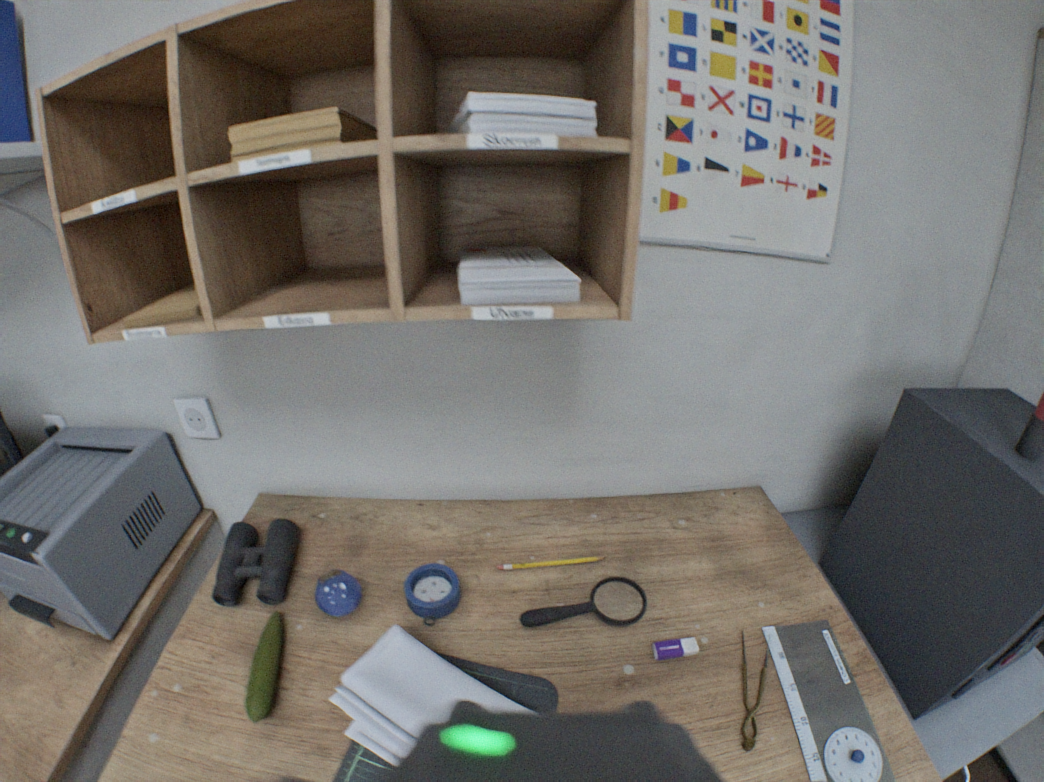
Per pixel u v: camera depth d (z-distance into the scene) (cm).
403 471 73.8
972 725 33.2
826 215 52.6
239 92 32.9
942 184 48.9
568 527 70.6
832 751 32.1
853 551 59.7
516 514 73.5
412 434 70.1
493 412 68.5
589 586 59.4
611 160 35.6
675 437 72.1
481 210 52.8
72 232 29.7
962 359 66.2
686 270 58.1
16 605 39.3
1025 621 25.5
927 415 45.7
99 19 32.4
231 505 77.8
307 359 62.8
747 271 58.1
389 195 30.7
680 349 64.1
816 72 42.2
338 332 61.0
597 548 66.2
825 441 74.5
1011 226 49.9
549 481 75.7
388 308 35.7
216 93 29.4
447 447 71.5
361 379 64.9
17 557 36.1
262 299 41.2
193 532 71.1
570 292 37.0
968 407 44.6
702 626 51.7
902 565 47.9
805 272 58.0
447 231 54.0
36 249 48.2
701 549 64.8
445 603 53.3
